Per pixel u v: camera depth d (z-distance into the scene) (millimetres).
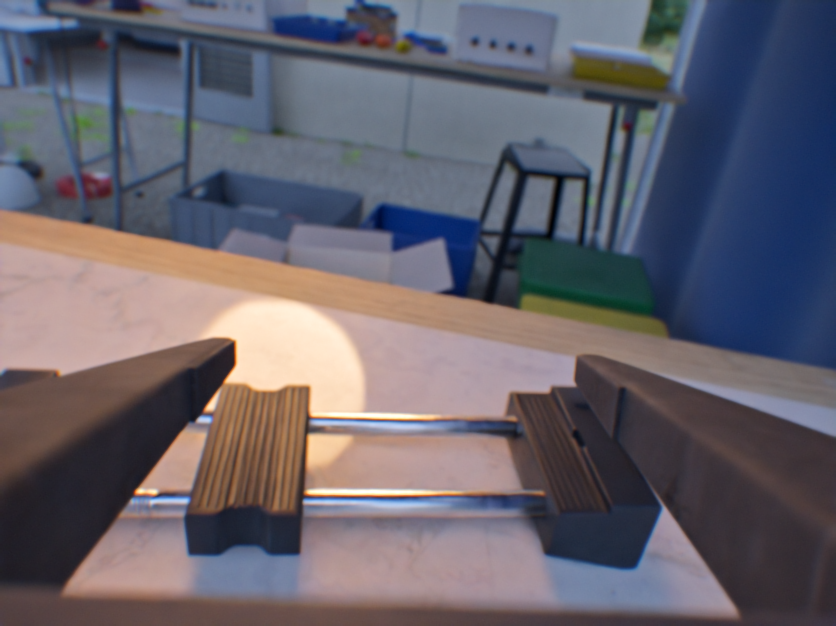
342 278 442
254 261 450
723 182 1536
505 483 277
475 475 279
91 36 6080
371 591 221
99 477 75
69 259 416
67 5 1780
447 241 2354
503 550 244
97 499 75
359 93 3802
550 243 1668
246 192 2503
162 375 98
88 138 3369
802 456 74
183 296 390
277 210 2513
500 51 1706
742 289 1259
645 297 1433
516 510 232
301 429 245
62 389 87
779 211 1157
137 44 6198
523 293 1459
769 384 381
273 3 1822
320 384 326
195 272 424
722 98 1677
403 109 3794
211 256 449
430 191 3249
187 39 1767
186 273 421
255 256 1565
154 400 91
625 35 3372
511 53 1703
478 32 1695
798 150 1115
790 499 63
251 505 209
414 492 229
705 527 78
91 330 345
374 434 265
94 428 74
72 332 342
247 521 212
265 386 319
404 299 424
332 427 261
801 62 1138
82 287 386
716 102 1708
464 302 431
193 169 3122
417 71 1684
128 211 2552
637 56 1947
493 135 3760
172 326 359
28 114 3627
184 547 229
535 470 246
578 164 2044
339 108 3869
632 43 3384
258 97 3782
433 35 2090
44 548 63
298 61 3784
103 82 4669
